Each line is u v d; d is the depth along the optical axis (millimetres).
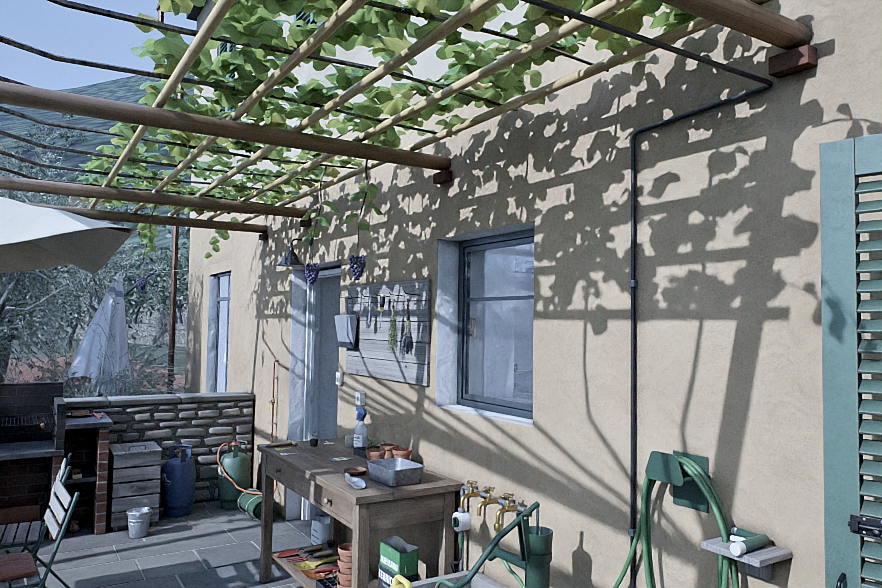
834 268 1593
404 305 3943
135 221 5707
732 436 2132
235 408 6295
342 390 4704
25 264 4089
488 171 3316
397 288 4025
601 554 2584
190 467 5703
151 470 5361
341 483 3319
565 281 2821
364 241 4496
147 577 4302
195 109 3122
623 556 2491
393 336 3882
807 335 1944
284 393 5706
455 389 3726
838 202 1594
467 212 3460
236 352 7016
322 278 5822
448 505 3357
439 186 3706
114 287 8081
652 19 2479
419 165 3528
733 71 1933
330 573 3959
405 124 3429
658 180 2425
